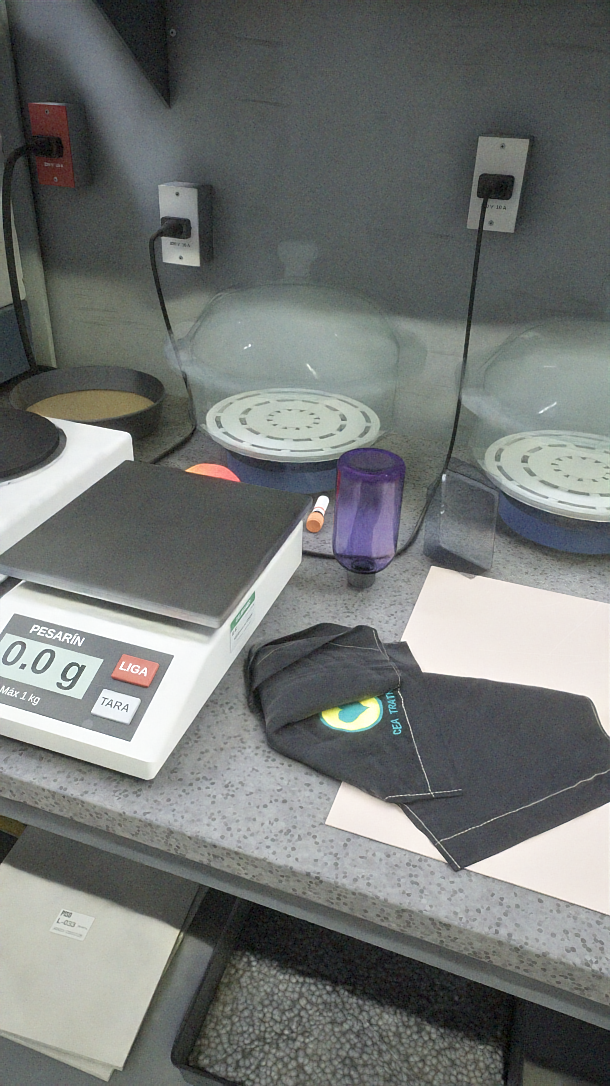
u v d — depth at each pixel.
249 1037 1.044
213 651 0.608
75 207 1.141
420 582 0.795
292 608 0.750
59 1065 1.021
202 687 0.601
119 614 0.630
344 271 1.056
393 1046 1.042
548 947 0.475
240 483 0.767
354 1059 1.025
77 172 1.079
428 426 1.122
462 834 0.535
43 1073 1.012
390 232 1.013
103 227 1.141
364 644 0.697
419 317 1.052
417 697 0.636
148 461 1.004
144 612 0.634
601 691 0.666
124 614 0.630
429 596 0.773
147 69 0.966
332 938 1.159
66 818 0.619
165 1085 1.005
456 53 0.899
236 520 0.707
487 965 0.534
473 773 0.577
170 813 0.545
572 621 0.747
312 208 1.031
